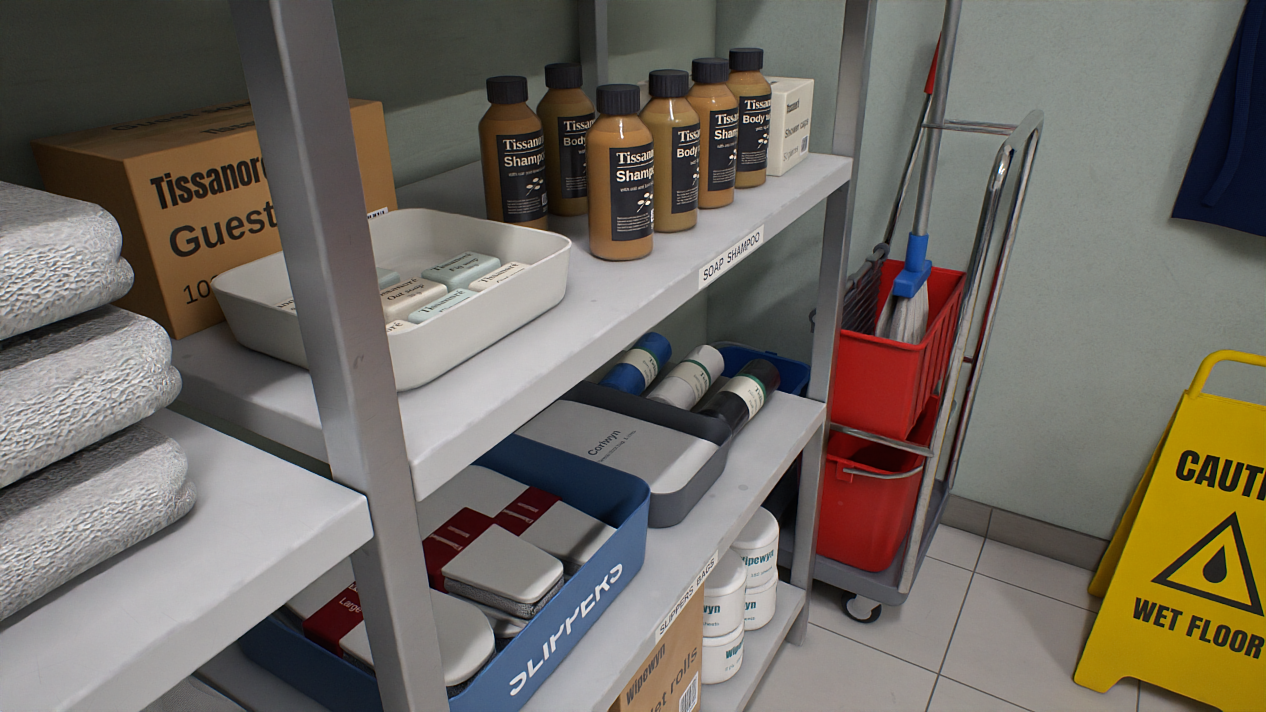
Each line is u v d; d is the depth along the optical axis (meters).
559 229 0.853
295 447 0.546
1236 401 1.239
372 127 0.746
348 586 0.805
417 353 0.541
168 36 0.745
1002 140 1.448
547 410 1.210
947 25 1.201
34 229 0.354
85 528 0.385
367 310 0.425
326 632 0.752
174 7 0.744
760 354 1.786
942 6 1.414
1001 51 1.394
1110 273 1.442
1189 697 1.396
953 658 1.479
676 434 1.135
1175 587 1.316
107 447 0.418
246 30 0.357
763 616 1.349
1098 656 1.395
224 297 0.591
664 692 1.071
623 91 0.705
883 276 1.589
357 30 0.918
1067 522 1.665
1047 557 1.709
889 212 1.604
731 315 1.891
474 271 0.694
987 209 1.110
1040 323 1.538
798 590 1.442
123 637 0.366
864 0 1.013
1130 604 1.354
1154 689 1.412
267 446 0.941
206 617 0.383
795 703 1.399
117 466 0.405
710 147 0.868
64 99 0.685
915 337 1.369
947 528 1.796
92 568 0.406
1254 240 1.313
